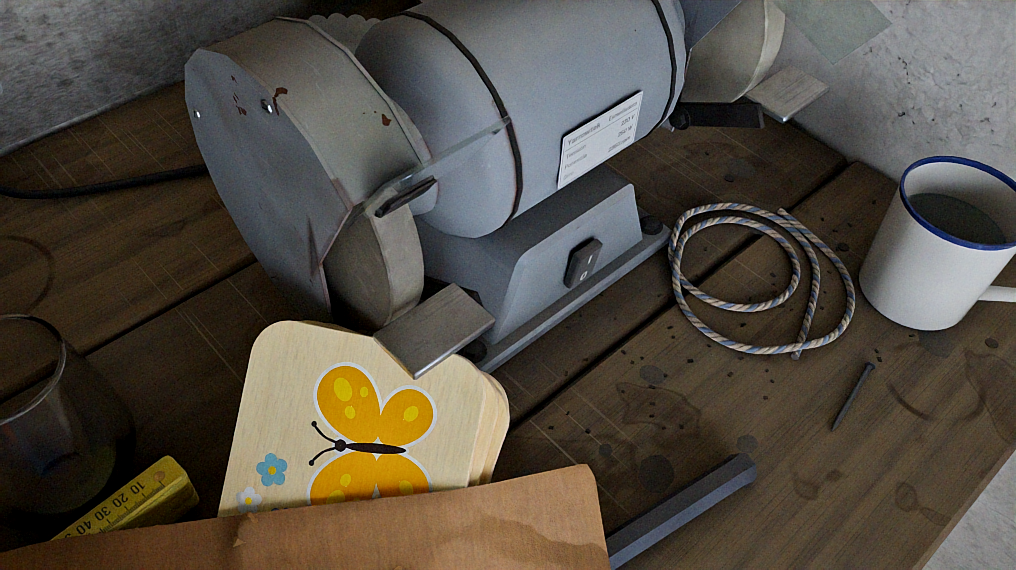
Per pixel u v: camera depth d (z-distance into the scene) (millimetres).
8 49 610
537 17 434
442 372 413
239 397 514
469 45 414
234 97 382
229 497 427
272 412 426
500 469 490
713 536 469
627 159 669
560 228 511
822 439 512
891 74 632
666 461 497
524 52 424
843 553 466
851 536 472
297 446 423
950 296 537
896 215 534
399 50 418
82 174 633
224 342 540
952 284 528
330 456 420
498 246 505
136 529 423
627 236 577
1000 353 560
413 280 398
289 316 555
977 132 605
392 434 415
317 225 387
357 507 411
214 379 521
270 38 374
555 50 432
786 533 472
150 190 625
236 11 721
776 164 673
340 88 360
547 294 543
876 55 633
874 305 576
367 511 409
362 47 445
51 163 639
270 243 456
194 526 423
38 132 662
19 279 566
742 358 547
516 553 417
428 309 406
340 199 350
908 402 532
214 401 511
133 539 420
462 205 441
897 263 542
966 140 614
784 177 663
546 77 428
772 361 548
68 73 651
